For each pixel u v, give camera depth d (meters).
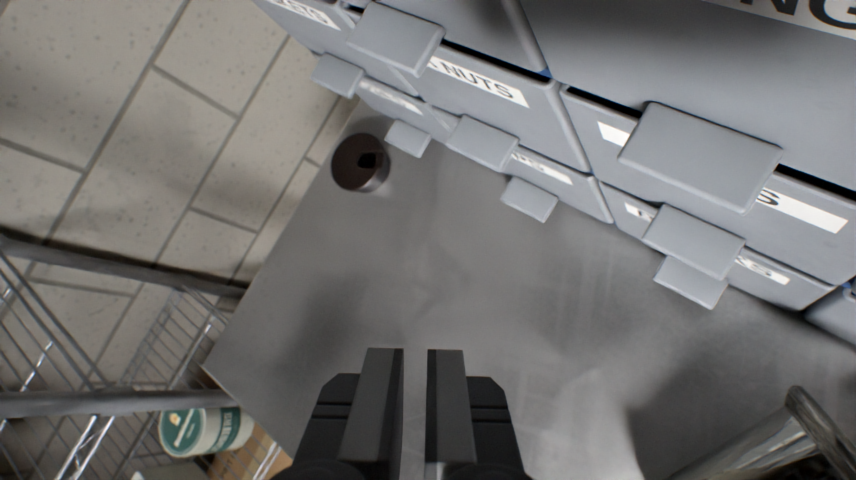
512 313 0.455
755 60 0.134
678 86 0.167
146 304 1.103
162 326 1.092
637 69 0.171
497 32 0.205
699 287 0.379
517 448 0.079
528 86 0.240
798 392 0.306
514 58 0.219
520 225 0.469
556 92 0.238
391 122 0.551
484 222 0.484
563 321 0.436
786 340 0.372
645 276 0.419
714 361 0.387
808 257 0.245
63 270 0.937
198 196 1.077
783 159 0.173
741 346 0.382
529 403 0.432
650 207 0.318
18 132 0.789
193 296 1.081
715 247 0.273
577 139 0.284
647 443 0.392
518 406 0.435
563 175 0.358
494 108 0.303
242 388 0.551
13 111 0.772
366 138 0.526
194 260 1.144
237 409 0.921
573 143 0.286
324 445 0.078
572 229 0.450
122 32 0.832
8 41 0.730
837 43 0.114
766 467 0.293
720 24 0.129
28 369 0.973
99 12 0.796
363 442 0.073
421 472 0.455
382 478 0.069
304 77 1.140
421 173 0.522
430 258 0.498
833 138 0.147
